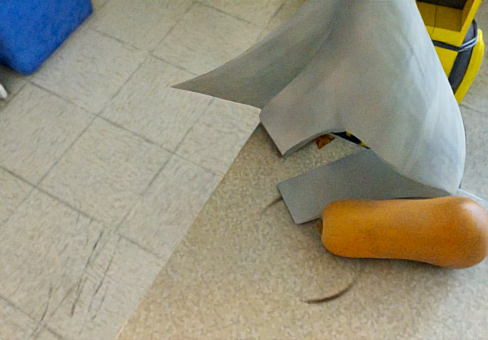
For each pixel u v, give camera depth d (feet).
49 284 4.459
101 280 4.459
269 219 1.439
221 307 1.319
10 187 4.970
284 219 1.438
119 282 4.443
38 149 5.184
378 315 1.294
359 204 1.294
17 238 4.693
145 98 5.467
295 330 1.283
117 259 4.551
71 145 5.193
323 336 1.273
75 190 4.925
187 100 5.433
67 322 4.286
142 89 5.532
